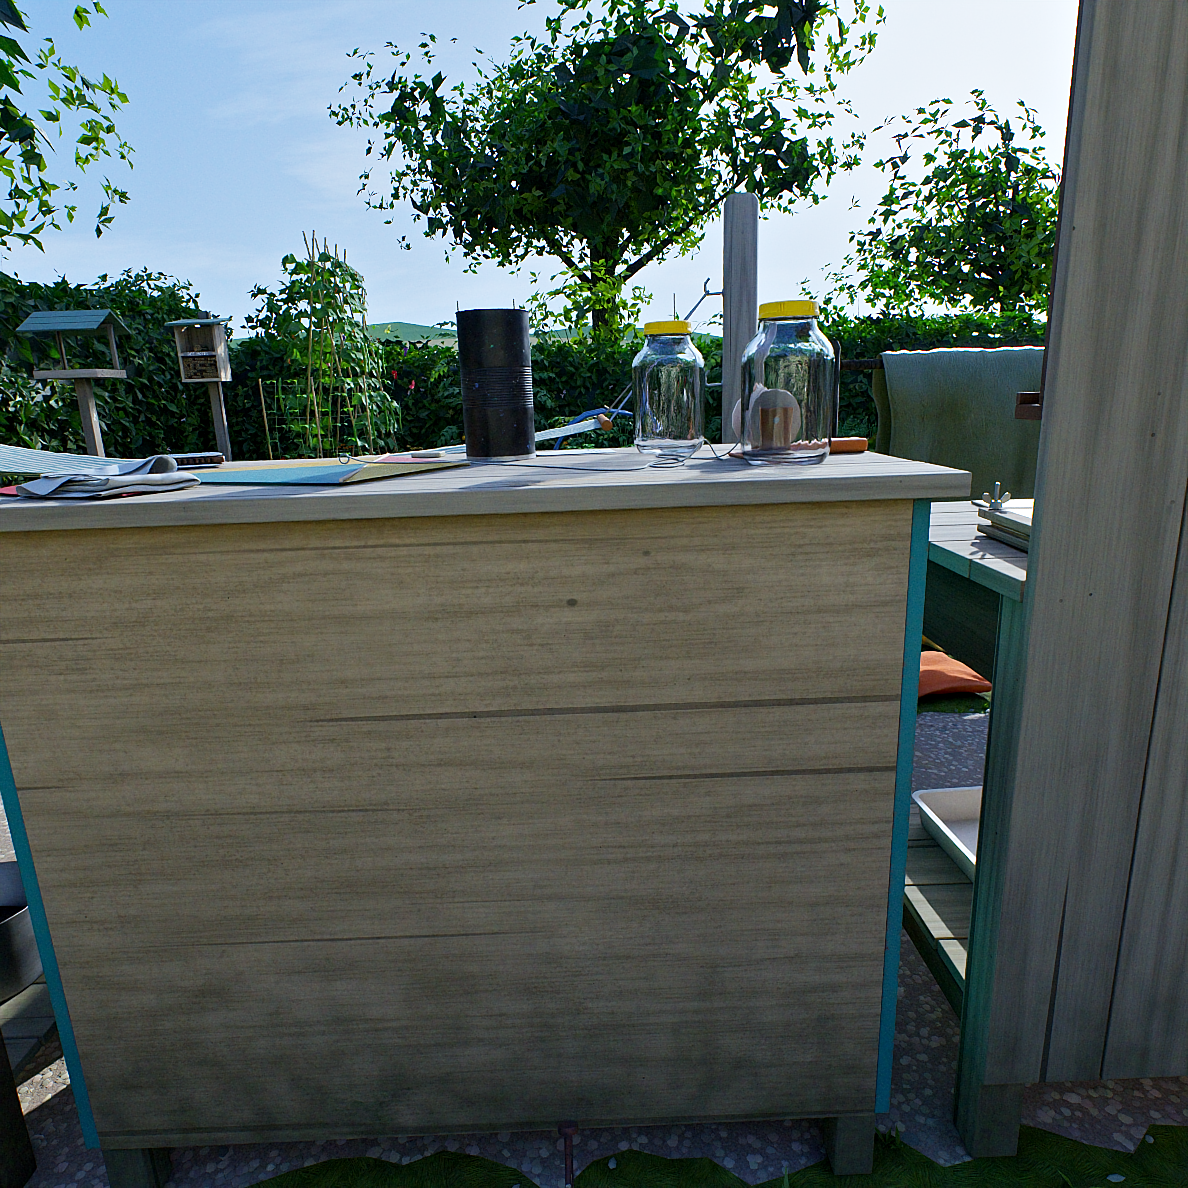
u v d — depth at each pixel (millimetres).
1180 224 716
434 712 838
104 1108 955
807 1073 962
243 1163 1054
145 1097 952
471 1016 933
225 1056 940
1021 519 975
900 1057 1183
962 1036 1038
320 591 804
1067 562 791
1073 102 720
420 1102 962
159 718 834
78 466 2926
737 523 795
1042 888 882
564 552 799
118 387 5489
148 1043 933
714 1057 954
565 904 898
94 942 899
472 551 797
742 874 893
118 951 902
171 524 767
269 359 6419
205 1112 959
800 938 915
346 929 901
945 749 2163
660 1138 1068
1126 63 683
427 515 769
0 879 1264
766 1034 947
